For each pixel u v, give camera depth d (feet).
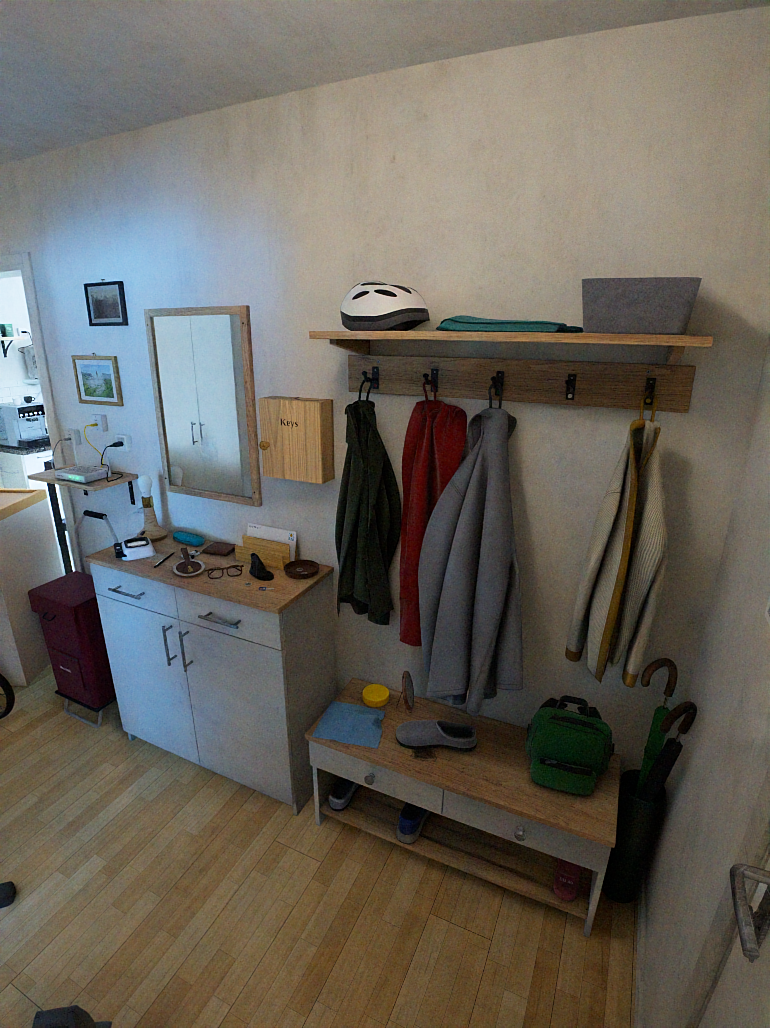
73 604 7.213
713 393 4.318
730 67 3.650
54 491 10.042
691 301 3.631
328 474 6.013
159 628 6.502
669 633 5.036
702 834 3.701
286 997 4.637
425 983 4.762
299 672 6.102
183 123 5.669
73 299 7.158
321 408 5.685
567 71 4.086
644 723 5.404
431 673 5.061
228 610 5.861
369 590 5.715
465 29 3.957
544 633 5.598
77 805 6.601
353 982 4.767
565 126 4.208
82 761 7.313
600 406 4.667
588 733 4.921
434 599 5.105
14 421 13.175
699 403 4.384
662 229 4.138
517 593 4.851
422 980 4.786
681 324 3.703
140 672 6.966
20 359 14.111
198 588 5.913
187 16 3.763
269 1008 4.549
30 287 7.402
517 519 5.366
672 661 4.845
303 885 5.680
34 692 8.722
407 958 4.974
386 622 6.046
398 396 5.532
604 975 4.798
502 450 4.857
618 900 5.449
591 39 3.954
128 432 7.429
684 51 3.735
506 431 4.894
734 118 3.732
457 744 5.594
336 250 5.356
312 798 6.807
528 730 5.257
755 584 3.486
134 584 6.463
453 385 5.182
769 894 2.324
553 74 4.132
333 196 5.204
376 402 5.659
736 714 3.425
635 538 4.580
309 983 4.753
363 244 5.219
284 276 5.690
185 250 6.138
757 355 4.109
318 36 4.075
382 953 5.017
